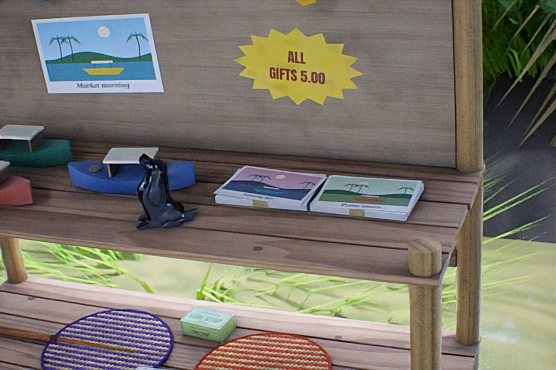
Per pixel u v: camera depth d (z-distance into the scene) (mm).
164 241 1477
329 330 1844
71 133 1848
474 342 1760
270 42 1618
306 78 1627
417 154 1625
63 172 1730
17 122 1881
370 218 1489
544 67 5057
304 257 1402
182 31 1664
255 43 1628
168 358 1803
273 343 1810
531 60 4913
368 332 1826
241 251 1432
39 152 1729
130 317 1927
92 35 1728
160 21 1669
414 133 1609
